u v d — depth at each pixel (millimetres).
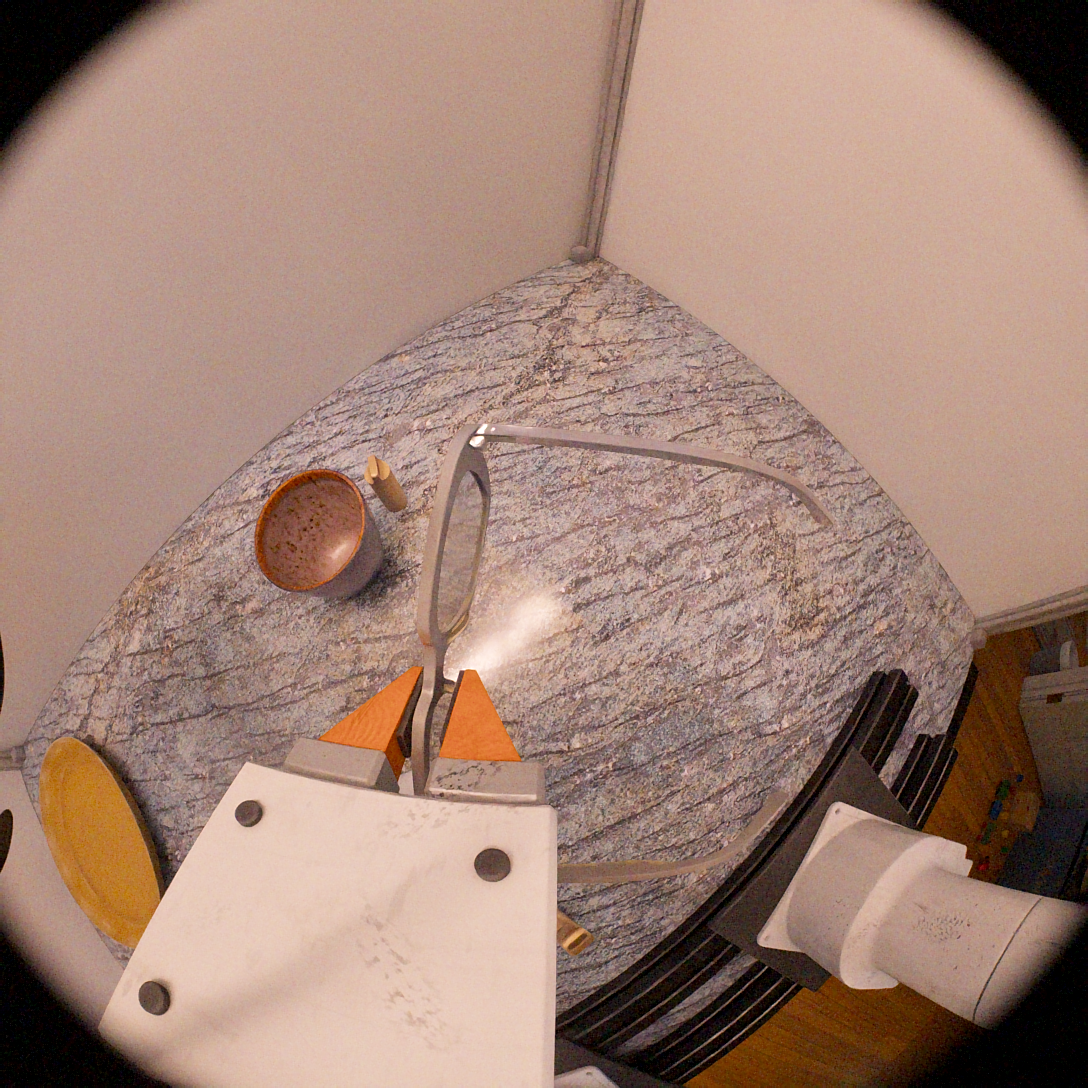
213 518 316
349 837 56
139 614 277
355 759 82
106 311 135
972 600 313
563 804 258
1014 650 1068
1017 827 712
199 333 209
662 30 161
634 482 346
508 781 79
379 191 228
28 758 190
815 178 204
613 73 221
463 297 396
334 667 282
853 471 370
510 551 320
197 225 149
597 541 326
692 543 330
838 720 281
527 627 301
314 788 64
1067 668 780
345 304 297
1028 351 143
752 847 245
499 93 203
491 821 62
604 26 169
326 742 86
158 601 284
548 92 223
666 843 248
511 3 124
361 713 100
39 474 147
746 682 293
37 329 96
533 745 272
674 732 279
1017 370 161
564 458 350
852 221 209
